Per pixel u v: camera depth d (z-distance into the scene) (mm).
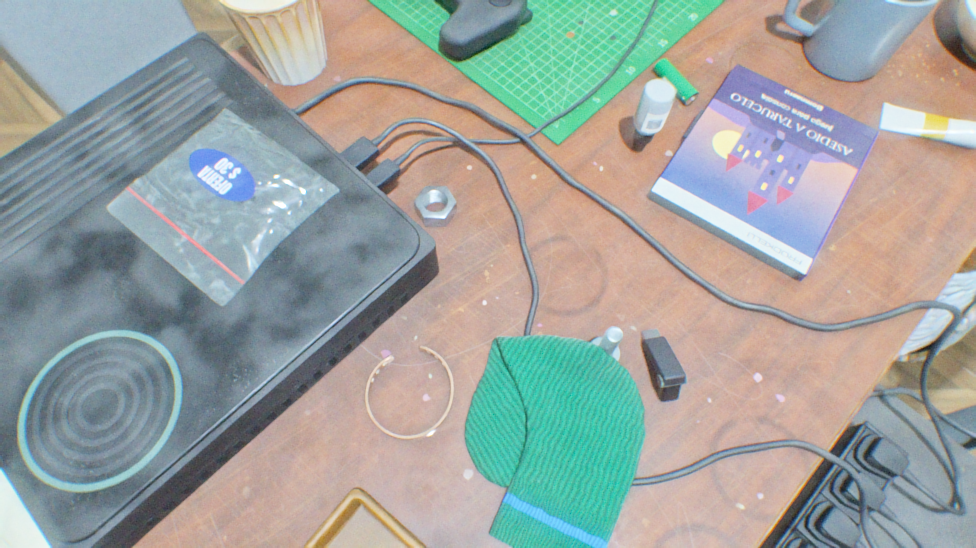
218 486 418
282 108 490
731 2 614
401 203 514
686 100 548
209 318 413
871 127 529
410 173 527
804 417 436
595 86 563
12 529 390
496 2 563
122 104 493
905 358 1098
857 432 629
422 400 443
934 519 627
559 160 532
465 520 408
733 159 515
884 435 627
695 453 425
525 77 568
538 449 412
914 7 485
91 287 423
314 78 573
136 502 367
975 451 1139
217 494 415
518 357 436
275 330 409
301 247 436
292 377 408
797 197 498
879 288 478
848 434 646
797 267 471
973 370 1206
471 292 479
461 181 523
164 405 387
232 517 409
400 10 606
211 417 384
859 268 486
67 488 366
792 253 476
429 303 475
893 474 593
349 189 457
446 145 539
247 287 423
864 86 566
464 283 482
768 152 518
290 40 516
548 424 418
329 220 445
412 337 463
